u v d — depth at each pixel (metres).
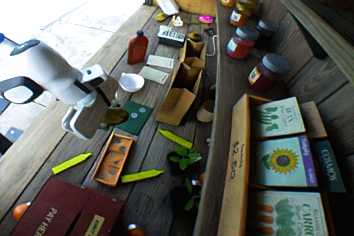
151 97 0.800
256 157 0.248
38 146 0.584
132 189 0.483
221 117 0.357
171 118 0.664
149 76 0.906
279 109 0.289
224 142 0.309
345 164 0.193
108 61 0.990
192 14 1.527
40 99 1.717
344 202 0.166
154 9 1.565
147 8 1.575
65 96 0.399
